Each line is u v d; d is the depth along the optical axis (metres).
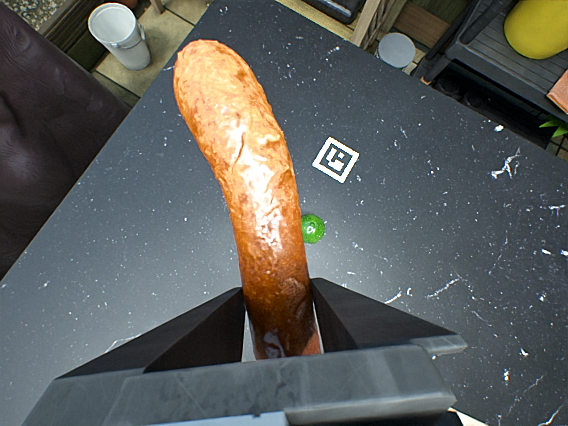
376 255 0.454
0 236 0.715
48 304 0.410
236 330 0.108
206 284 0.429
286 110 0.486
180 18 1.451
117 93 1.361
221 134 0.105
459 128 0.502
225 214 0.449
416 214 0.470
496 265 0.464
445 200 0.477
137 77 1.381
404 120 0.497
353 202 0.466
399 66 1.256
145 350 0.052
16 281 0.413
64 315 0.409
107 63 1.383
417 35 1.490
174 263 0.431
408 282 0.450
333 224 0.458
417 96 0.507
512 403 0.429
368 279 0.446
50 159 0.725
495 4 0.739
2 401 0.387
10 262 0.815
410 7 1.384
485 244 0.469
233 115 0.103
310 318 0.121
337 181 0.470
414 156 0.487
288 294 0.113
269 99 0.487
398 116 0.498
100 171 0.448
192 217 0.445
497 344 0.442
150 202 0.445
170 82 0.481
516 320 0.451
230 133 0.104
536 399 0.432
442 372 0.430
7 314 0.405
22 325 0.404
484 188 0.485
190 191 0.452
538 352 0.444
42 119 0.715
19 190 0.666
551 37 0.786
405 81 0.511
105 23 1.247
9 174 0.632
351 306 0.066
